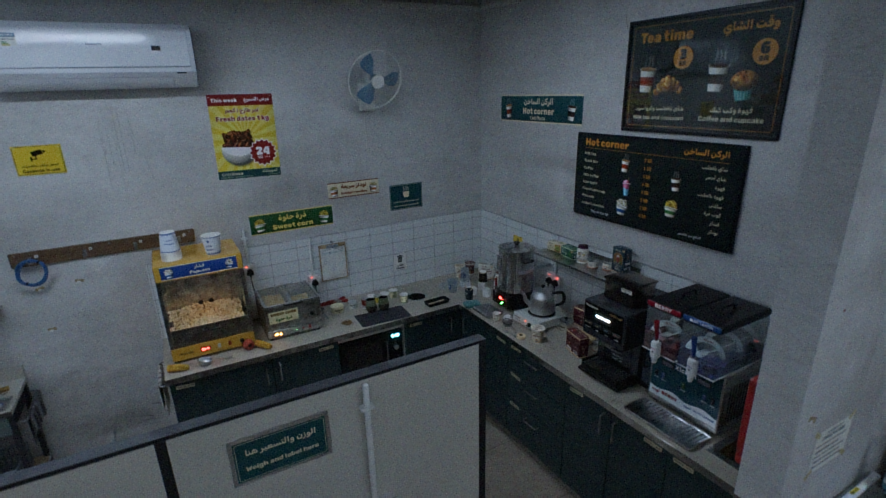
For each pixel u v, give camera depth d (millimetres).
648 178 2880
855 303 1310
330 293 4045
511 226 4171
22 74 2621
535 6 3465
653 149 2816
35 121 2864
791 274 1291
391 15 3679
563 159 3496
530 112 3705
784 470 1400
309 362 3472
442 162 4221
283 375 3404
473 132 4288
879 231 1259
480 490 1898
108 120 3029
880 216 1238
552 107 3493
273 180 3593
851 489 1674
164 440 1263
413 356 1600
